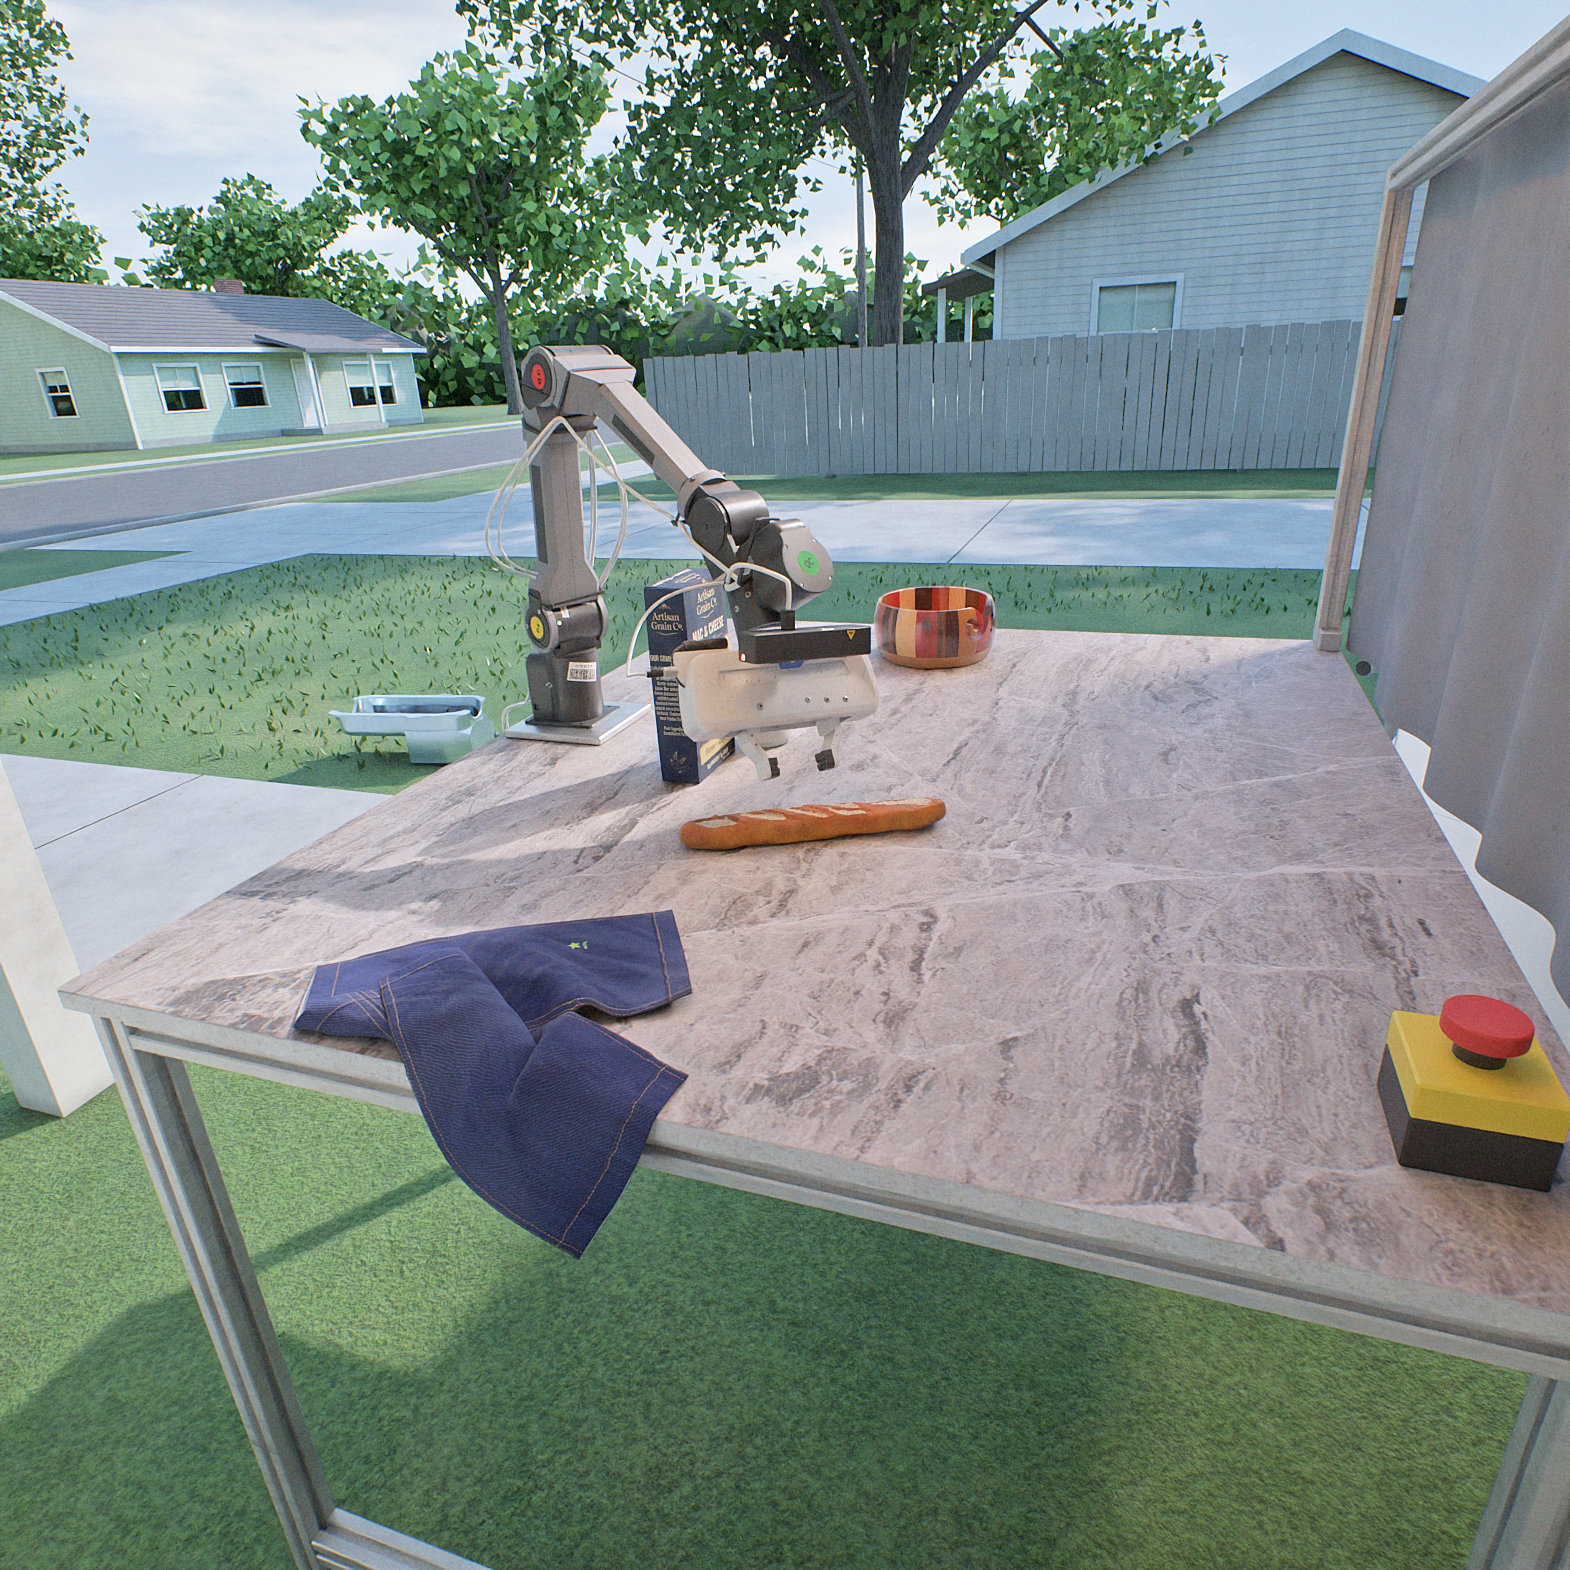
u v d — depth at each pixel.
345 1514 1.010
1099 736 1.145
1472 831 1.673
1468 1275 0.465
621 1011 0.680
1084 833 0.914
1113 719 1.197
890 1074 0.615
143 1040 0.751
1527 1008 0.648
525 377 1.052
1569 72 0.719
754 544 0.912
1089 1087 0.596
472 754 1.181
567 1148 0.599
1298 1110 0.570
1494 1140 0.505
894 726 1.207
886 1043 0.643
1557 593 0.722
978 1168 0.540
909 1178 0.542
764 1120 0.582
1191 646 1.478
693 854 0.909
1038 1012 0.666
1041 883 0.830
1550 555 0.785
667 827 0.966
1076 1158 0.544
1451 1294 0.461
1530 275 0.871
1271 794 0.976
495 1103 0.606
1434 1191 0.512
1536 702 0.743
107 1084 2.020
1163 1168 0.534
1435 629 1.058
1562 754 0.722
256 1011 0.707
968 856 0.881
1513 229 0.916
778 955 0.745
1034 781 1.031
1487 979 0.679
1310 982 0.685
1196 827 0.915
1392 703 1.135
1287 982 0.686
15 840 1.811
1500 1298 0.454
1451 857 0.841
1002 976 0.707
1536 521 0.800
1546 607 0.785
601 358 1.040
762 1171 0.599
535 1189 0.604
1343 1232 0.491
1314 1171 0.528
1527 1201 0.503
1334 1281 0.478
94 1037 1.985
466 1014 0.652
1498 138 0.977
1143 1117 0.571
